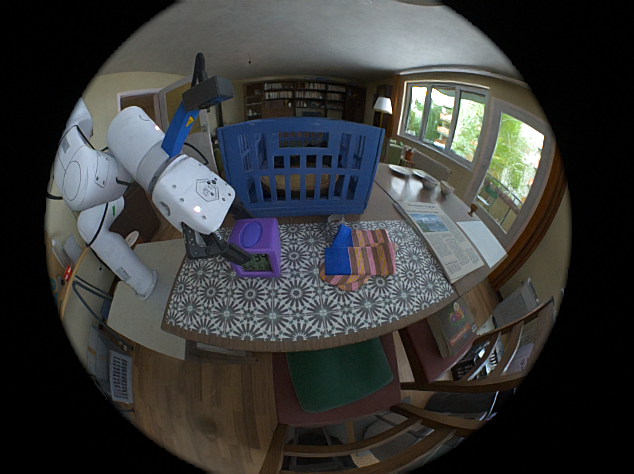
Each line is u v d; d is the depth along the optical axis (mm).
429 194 567
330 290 245
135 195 906
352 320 204
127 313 179
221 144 245
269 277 259
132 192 855
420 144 1973
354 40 884
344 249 301
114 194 86
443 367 237
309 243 324
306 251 308
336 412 206
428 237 330
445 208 485
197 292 219
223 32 468
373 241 323
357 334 187
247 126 231
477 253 278
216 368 533
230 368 556
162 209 129
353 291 243
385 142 1031
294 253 303
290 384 283
